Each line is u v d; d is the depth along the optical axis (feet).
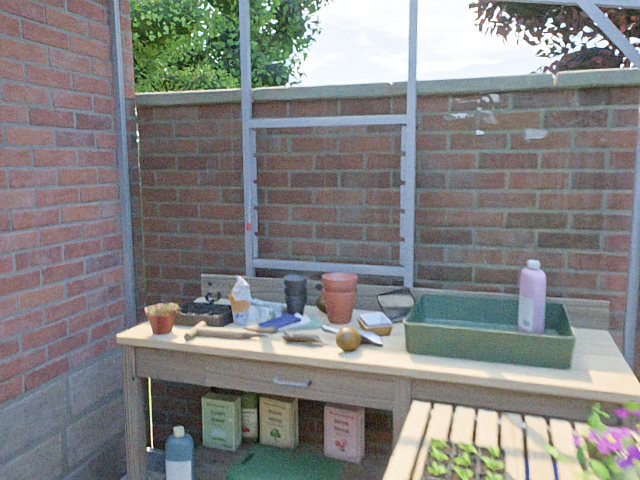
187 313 6.658
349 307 6.492
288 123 7.263
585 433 3.163
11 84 6.408
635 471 2.480
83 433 7.726
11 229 6.478
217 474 6.954
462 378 5.023
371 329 6.034
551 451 3.119
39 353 6.925
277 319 6.554
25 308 6.699
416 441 4.338
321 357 5.445
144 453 6.494
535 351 5.124
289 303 6.772
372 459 7.277
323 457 7.330
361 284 7.178
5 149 6.354
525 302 5.961
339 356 5.470
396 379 5.286
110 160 8.016
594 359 5.381
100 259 7.892
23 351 6.709
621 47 4.353
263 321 6.652
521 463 4.029
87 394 7.761
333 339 5.992
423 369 5.129
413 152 6.807
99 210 7.848
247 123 7.445
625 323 6.352
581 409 4.830
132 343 6.121
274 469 6.887
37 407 6.945
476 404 5.110
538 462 4.043
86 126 7.541
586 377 4.937
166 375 6.151
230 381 5.896
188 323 6.469
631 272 6.232
